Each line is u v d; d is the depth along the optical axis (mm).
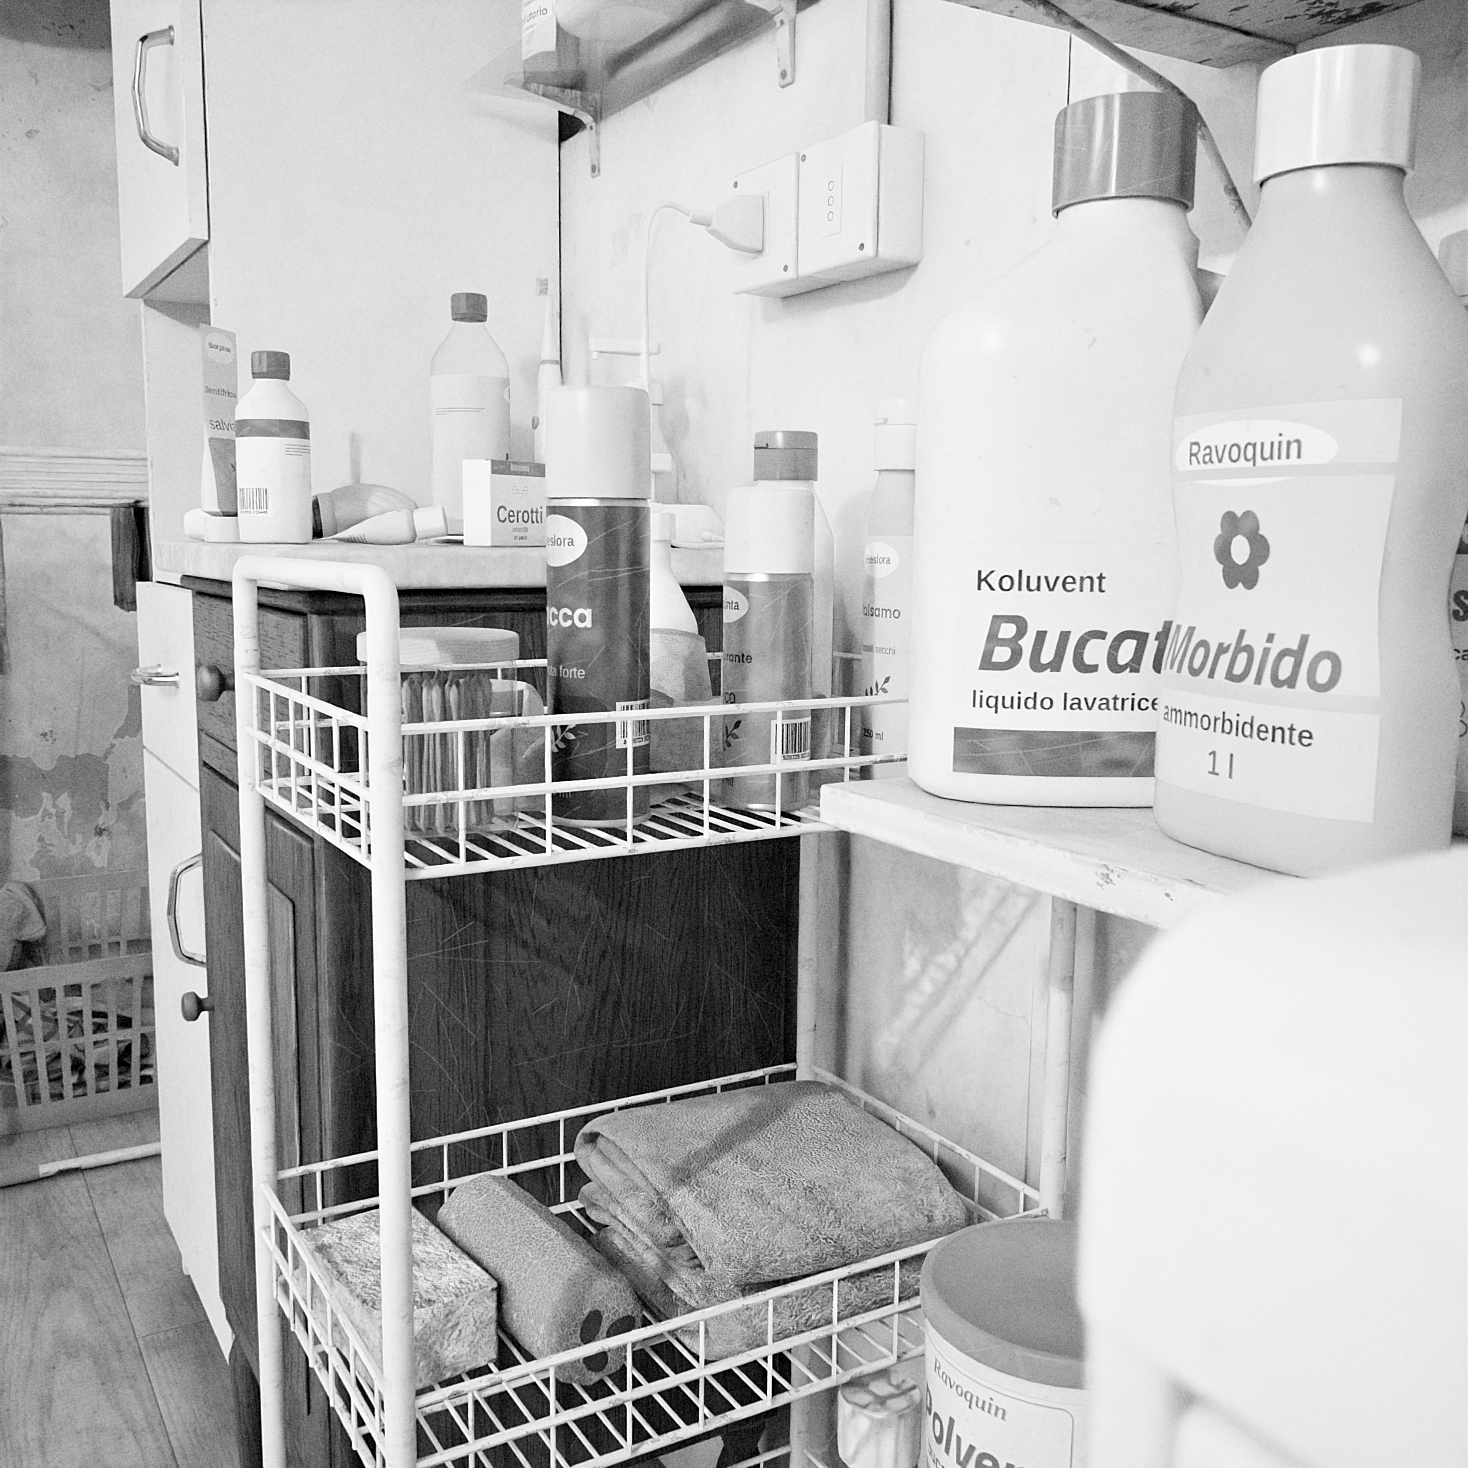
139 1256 1730
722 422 1148
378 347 1310
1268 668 475
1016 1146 893
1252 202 701
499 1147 981
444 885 938
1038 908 864
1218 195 721
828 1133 880
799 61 1028
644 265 960
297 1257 992
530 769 721
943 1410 634
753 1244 765
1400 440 439
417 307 1324
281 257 1258
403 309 1318
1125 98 569
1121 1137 85
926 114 910
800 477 888
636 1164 843
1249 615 484
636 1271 836
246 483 1048
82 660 2977
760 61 1071
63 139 2845
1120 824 559
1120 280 568
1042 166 823
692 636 828
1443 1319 67
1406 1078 72
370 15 1272
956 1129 943
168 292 1491
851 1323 753
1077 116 582
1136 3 623
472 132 1330
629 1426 691
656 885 1019
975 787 593
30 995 2040
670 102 1190
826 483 1028
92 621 2978
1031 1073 878
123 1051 2284
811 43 1014
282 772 955
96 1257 1727
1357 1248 71
